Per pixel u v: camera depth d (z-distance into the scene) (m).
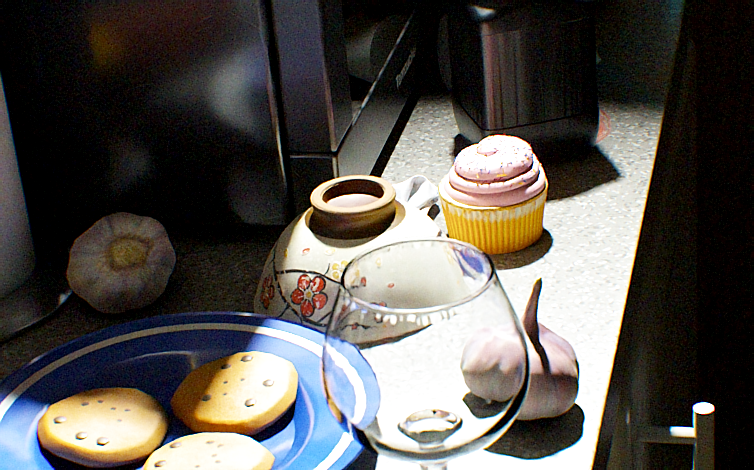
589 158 1.153
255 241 1.092
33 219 1.109
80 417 0.902
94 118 1.065
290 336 0.957
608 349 0.953
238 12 1.014
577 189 1.117
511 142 1.053
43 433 0.897
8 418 0.912
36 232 1.098
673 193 1.303
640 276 1.075
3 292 1.028
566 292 1.008
